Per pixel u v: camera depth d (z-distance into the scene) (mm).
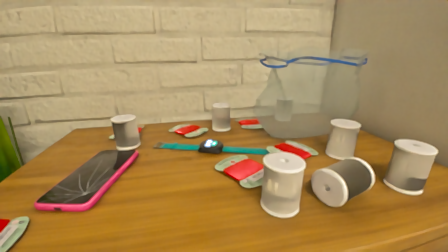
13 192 268
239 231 206
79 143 423
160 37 492
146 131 485
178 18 481
